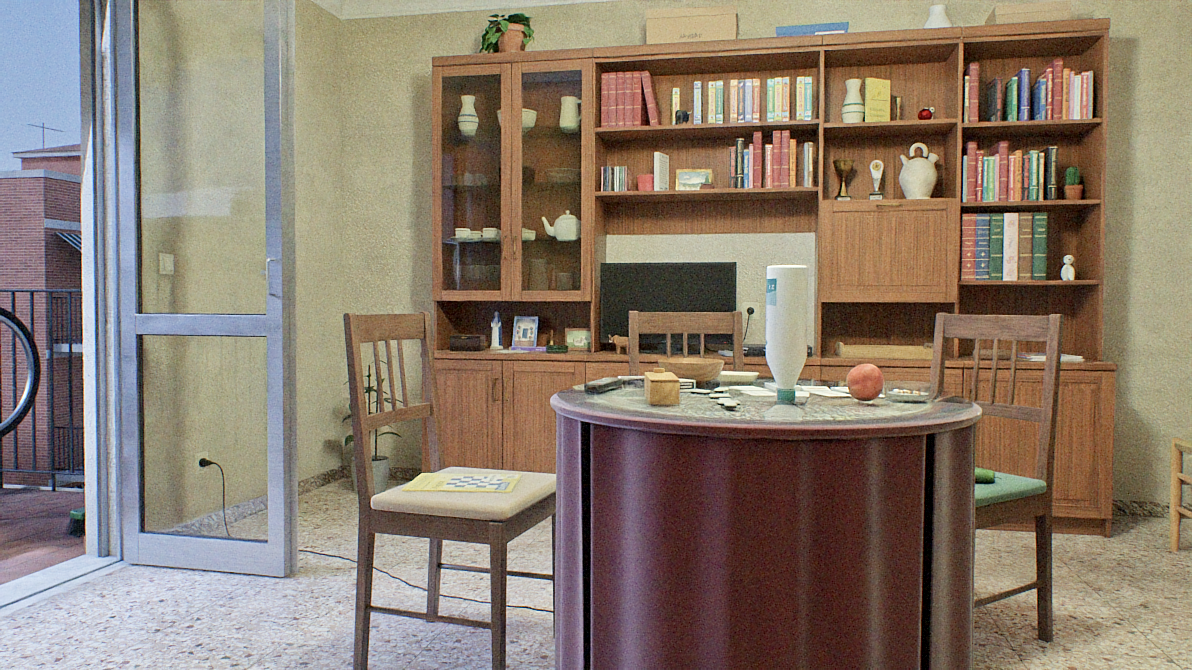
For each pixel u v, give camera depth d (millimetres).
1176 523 3295
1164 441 3828
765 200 4140
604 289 4092
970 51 3794
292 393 2954
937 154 3976
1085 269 3748
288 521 2954
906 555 1580
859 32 3735
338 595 2779
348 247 4597
